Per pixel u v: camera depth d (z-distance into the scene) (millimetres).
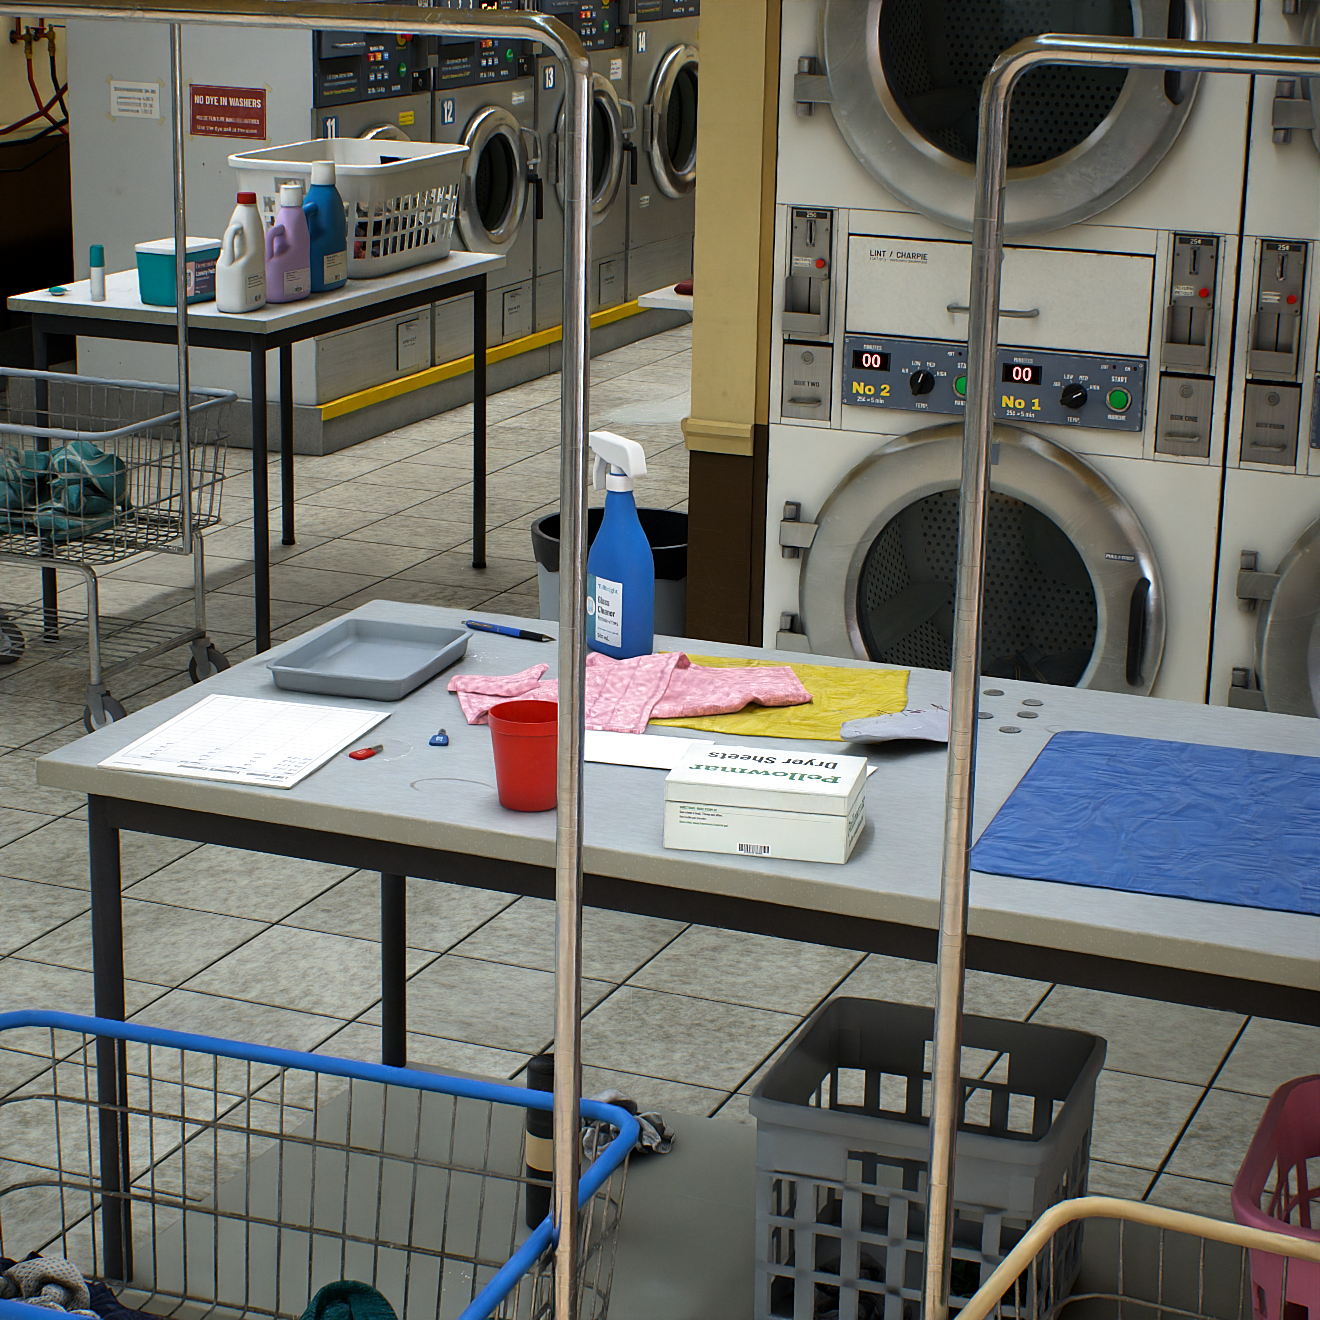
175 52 5759
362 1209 3425
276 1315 2883
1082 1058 3269
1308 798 3000
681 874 2794
